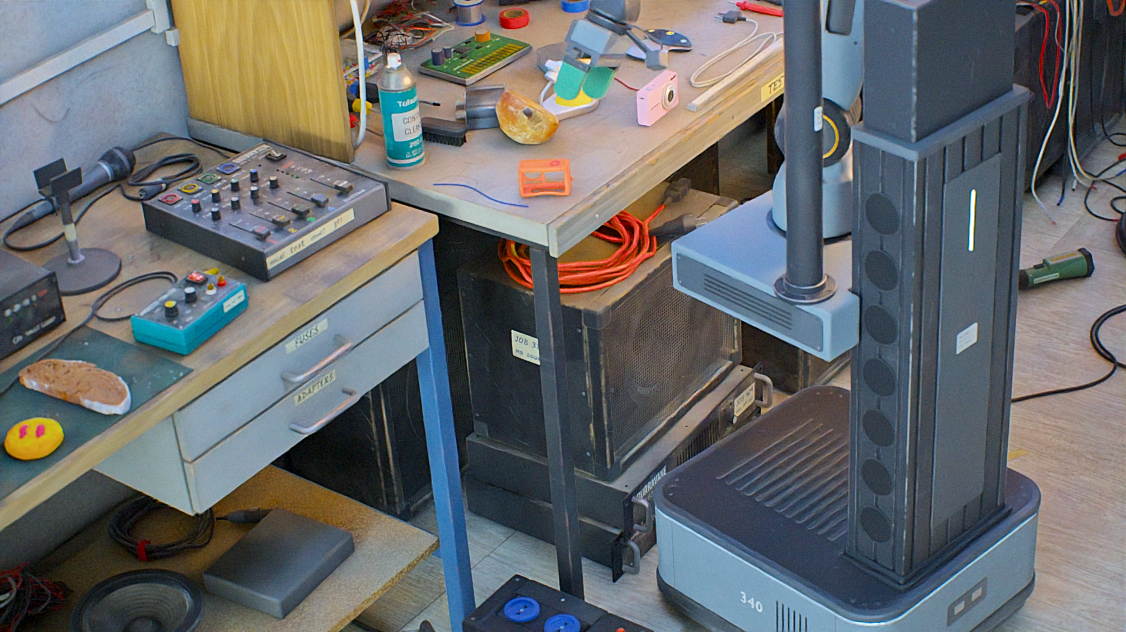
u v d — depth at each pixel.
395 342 2.890
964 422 2.880
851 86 2.764
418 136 3.002
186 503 2.644
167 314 2.600
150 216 2.879
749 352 3.852
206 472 2.623
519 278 3.230
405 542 3.196
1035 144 4.246
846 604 2.906
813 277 2.730
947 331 2.758
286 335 2.695
